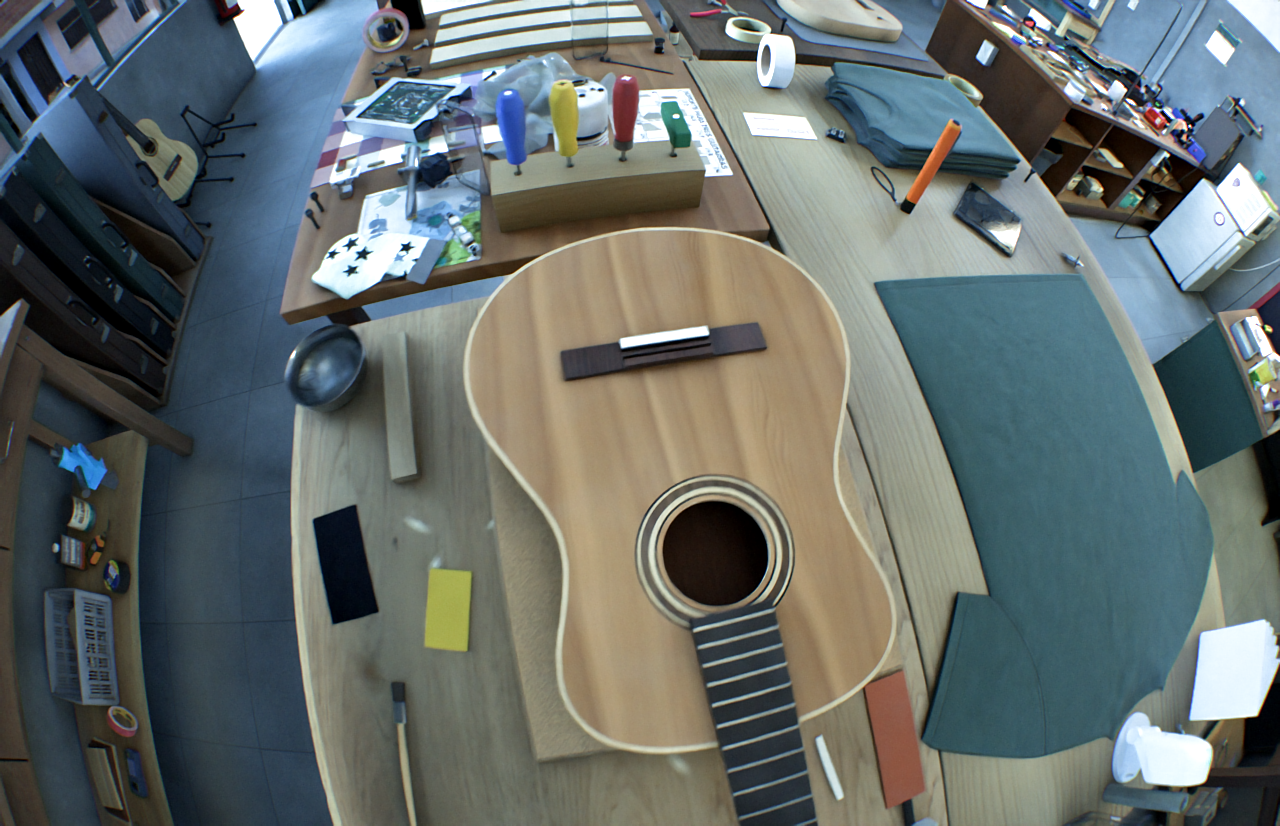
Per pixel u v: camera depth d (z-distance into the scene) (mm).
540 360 440
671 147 592
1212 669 378
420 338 564
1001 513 509
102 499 1040
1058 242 719
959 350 592
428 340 564
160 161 1408
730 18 938
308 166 1877
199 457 1328
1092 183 1882
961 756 405
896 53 945
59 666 701
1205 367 973
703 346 447
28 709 533
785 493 404
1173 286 2002
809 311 474
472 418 529
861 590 375
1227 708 308
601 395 429
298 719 1062
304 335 1522
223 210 1780
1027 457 538
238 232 1718
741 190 682
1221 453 930
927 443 544
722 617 359
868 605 370
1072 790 371
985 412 559
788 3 949
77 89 654
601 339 450
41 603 781
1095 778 373
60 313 824
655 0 2613
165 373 1407
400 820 363
